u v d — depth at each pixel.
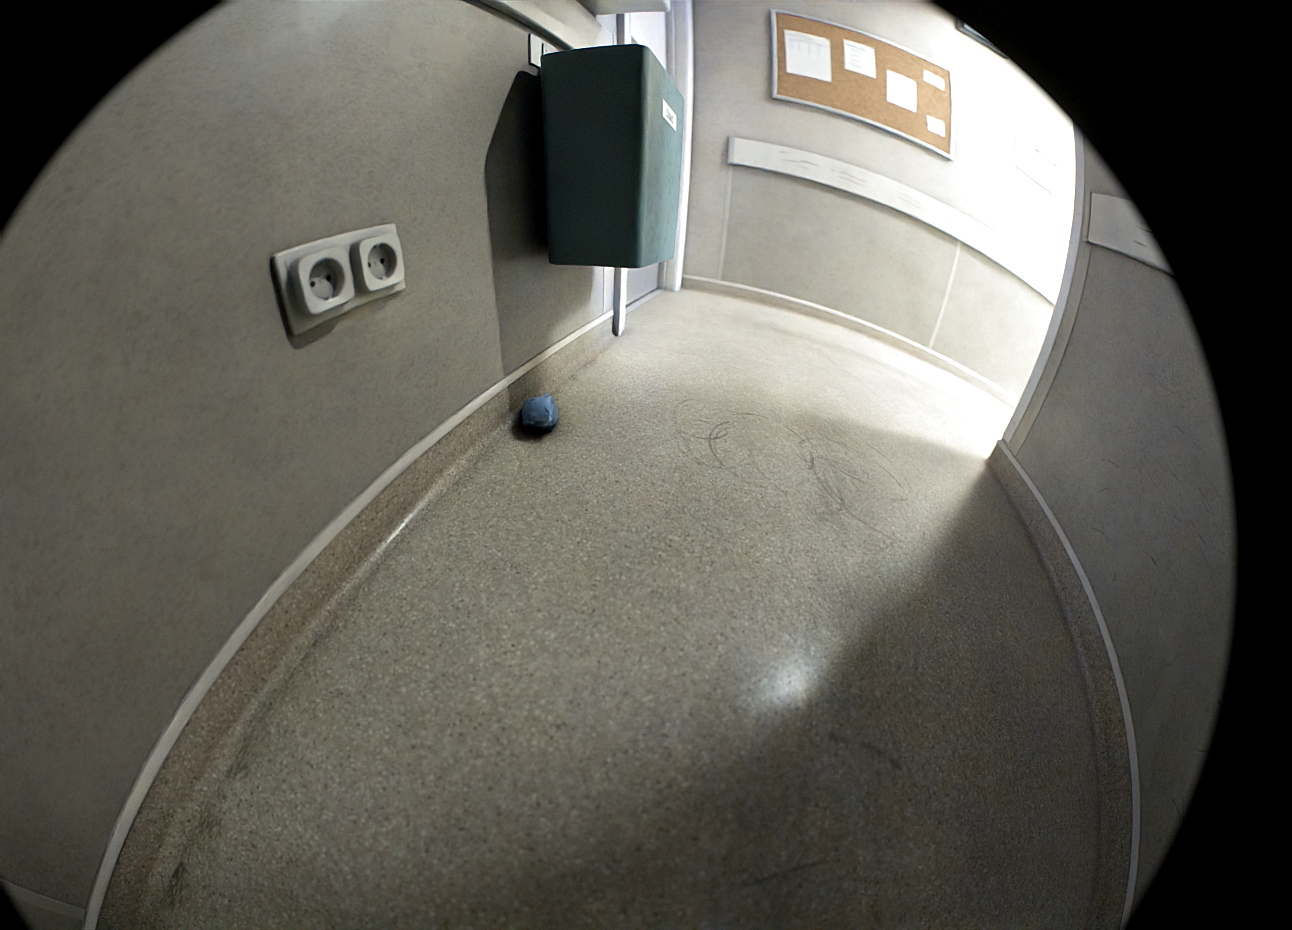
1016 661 0.309
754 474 0.561
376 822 0.253
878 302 1.289
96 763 0.121
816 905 0.195
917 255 1.001
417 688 0.340
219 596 0.259
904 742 0.278
